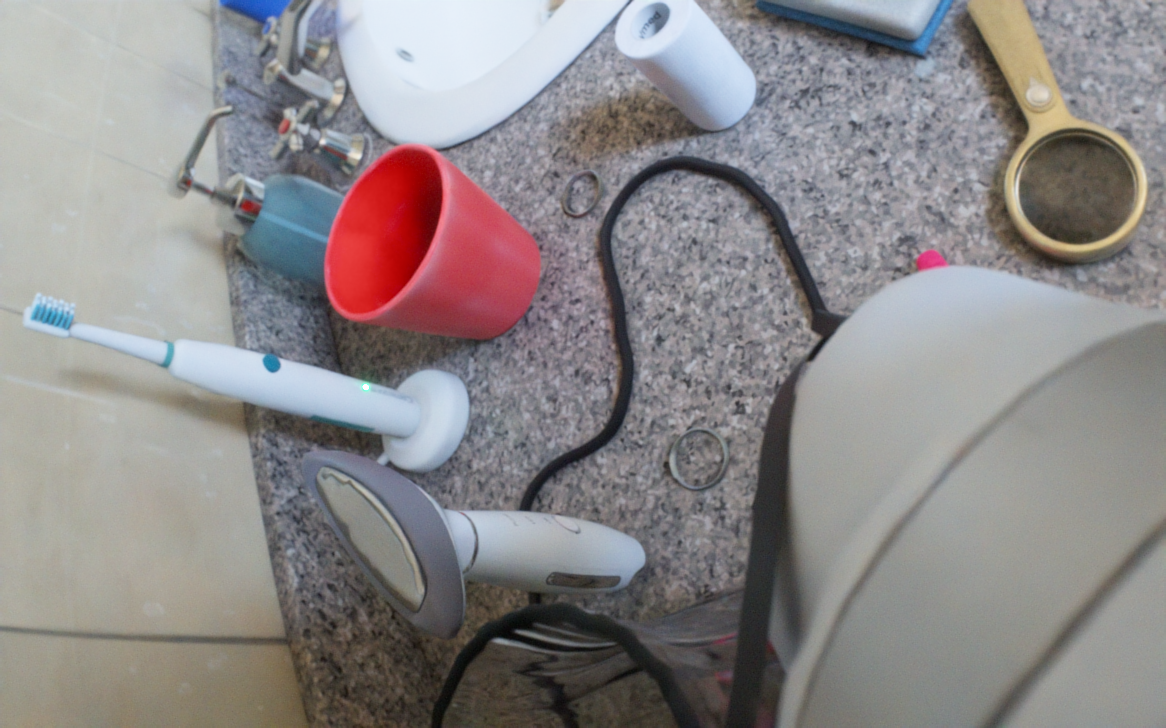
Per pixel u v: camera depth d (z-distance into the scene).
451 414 0.441
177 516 0.382
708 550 0.328
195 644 0.338
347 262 0.433
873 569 0.057
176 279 0.505
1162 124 0.234
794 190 0.345
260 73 0.790
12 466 0.318
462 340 0.474
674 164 0.391
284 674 0.366
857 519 0.080
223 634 0.355
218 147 0.650
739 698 0.086
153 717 0.294
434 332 0.419
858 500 0.081
